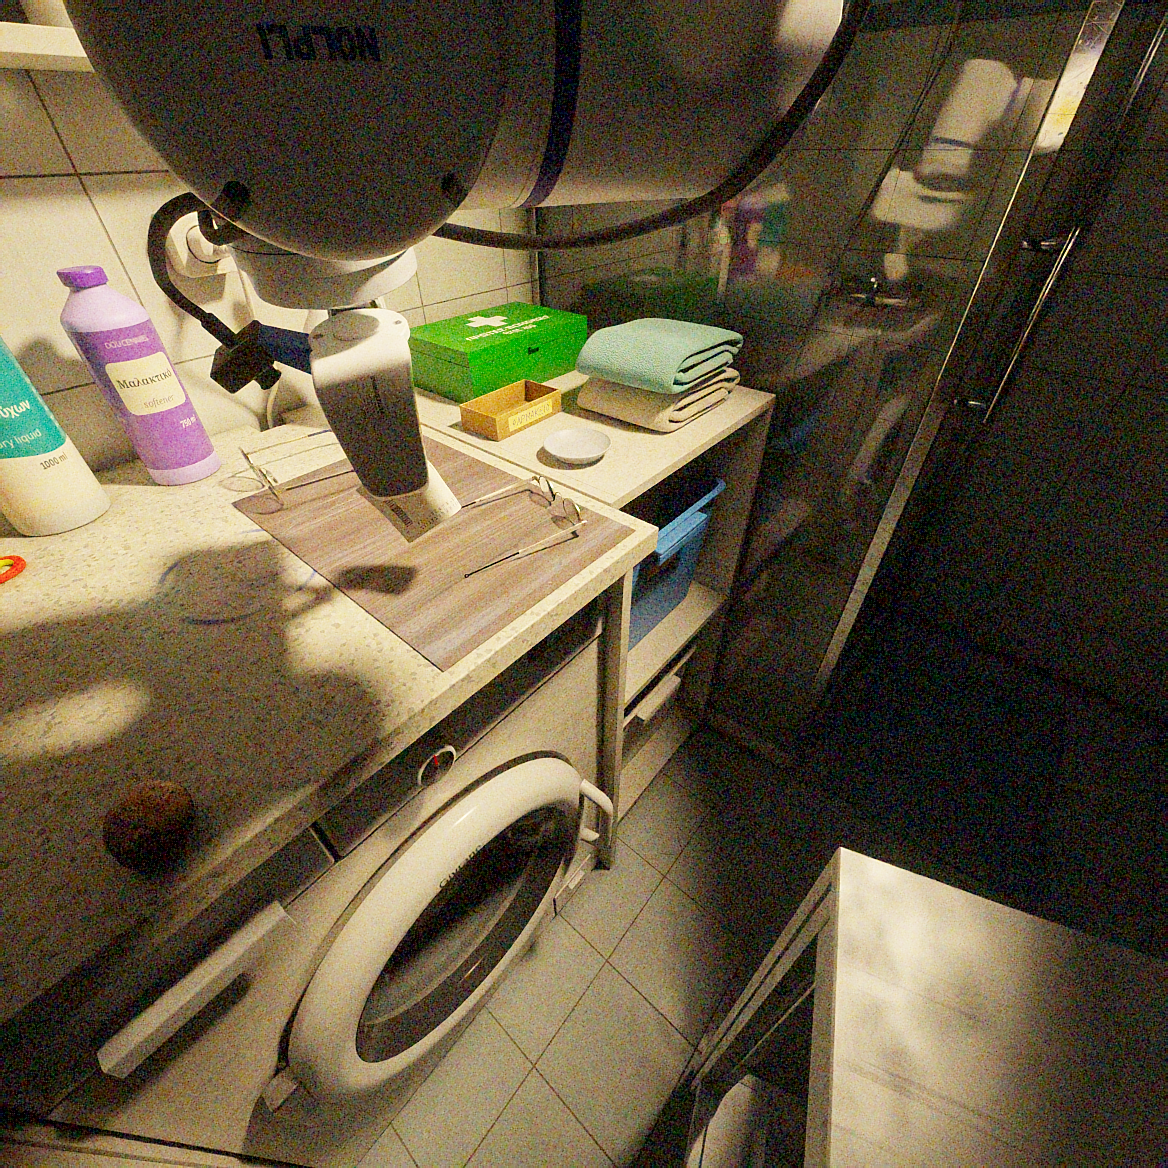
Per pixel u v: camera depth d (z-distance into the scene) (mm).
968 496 1474
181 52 119
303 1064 517
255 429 780
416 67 140
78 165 569
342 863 484
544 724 680
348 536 563
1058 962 318
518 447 726
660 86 183
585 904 1103
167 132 127
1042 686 1529
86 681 416
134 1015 361
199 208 237
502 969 806
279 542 559
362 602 483
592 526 574
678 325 807
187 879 304
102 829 326
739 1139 739
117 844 294
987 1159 257
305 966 505
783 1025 516
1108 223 1070
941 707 1471
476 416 741
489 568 519
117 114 575
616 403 769
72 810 336
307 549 546
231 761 361
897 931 331
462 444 735
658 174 215
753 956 1031
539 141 180
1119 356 1152
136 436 610
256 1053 502
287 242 154
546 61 163
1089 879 1132
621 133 190
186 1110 460
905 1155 258
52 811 335
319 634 454
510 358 841
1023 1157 257
